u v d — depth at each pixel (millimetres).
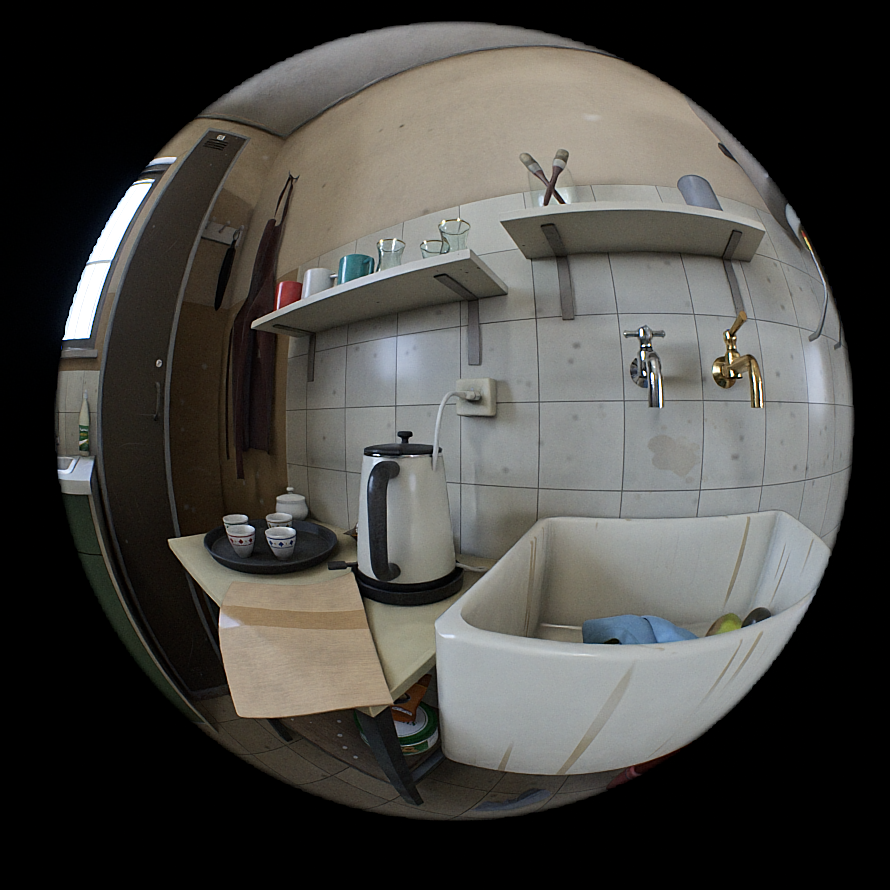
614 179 508
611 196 511
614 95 445
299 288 756
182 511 965
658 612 439
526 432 604
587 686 169
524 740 185
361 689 232
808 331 304
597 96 474
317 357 847
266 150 1085
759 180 185
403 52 622
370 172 807
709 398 452
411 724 479
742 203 347
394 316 734
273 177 1128
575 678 174
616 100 449
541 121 566
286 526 631
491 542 631
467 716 211
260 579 447
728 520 394
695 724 99
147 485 604
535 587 476
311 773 346
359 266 645
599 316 542
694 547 421
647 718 137
